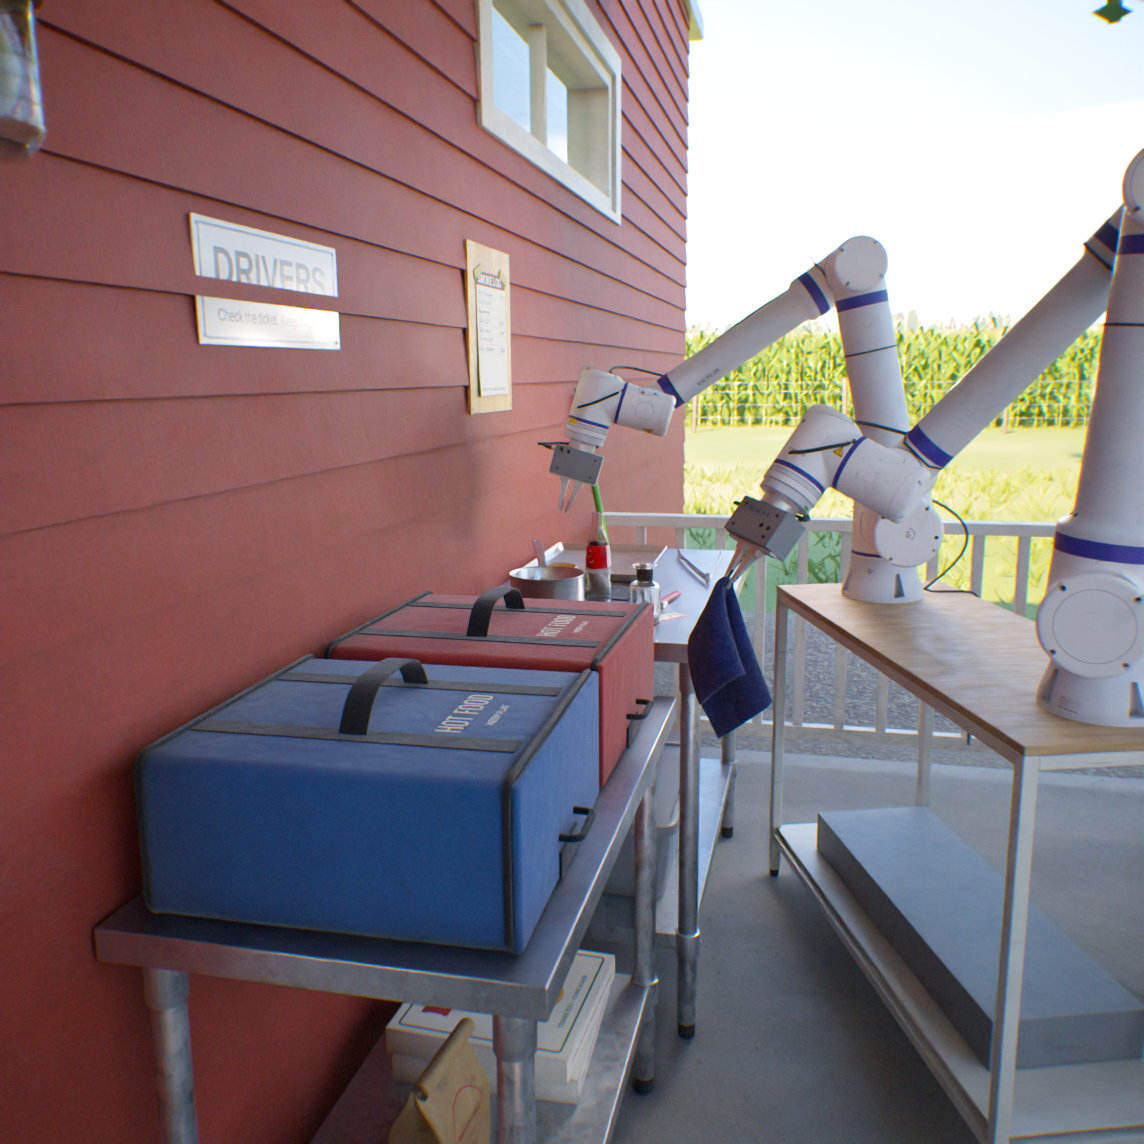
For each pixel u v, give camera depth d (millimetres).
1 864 1025
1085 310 1602
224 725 1230
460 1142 1464
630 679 1685
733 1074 2101
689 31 5875
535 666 1505
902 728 4144
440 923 1087
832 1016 2288
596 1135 1604
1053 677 1755
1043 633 1533
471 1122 1506
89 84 1112
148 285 1209
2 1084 1039
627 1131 1945
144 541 1230
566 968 1111
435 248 2099
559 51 3308
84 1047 1152
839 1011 2305
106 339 1150
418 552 2072
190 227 1292
